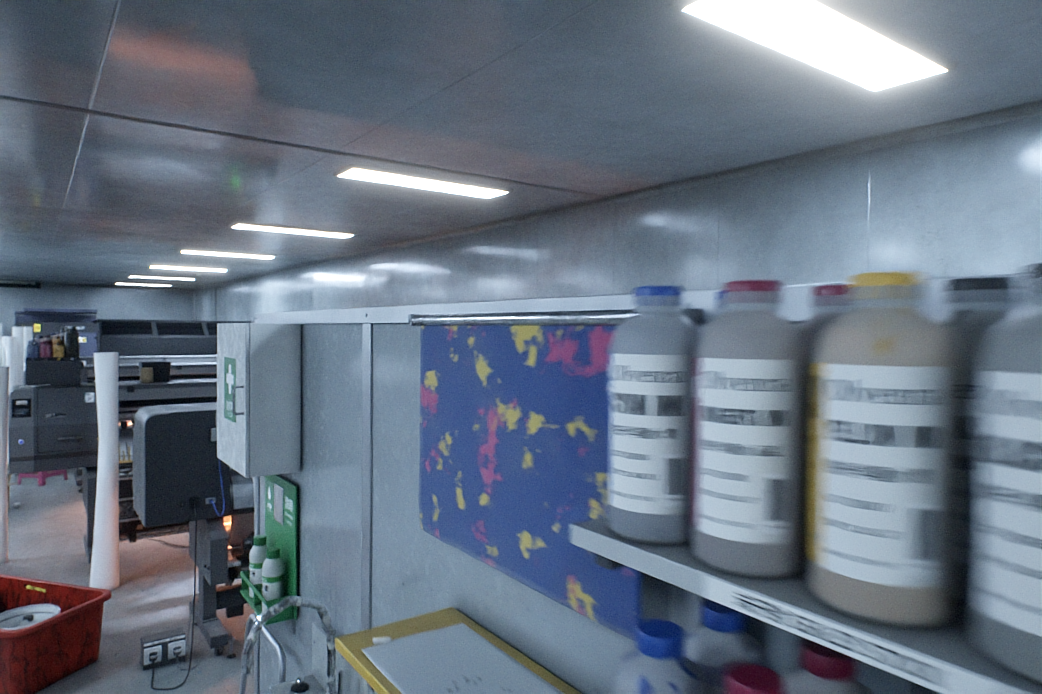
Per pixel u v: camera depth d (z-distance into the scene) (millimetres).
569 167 4230
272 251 9093
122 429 5462
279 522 2253
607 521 671
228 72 2707
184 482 3669
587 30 2295
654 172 4340
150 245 8555
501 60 2558
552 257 5763
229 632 4113
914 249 3401
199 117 3294
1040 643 363
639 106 3067
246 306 13969
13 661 3324
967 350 475
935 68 2546
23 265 11634
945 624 441
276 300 12258
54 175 4605
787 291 749
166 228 7051
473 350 1165
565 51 2470
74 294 16745
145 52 2517
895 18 2185
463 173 4416
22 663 3340
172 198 5391
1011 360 377
